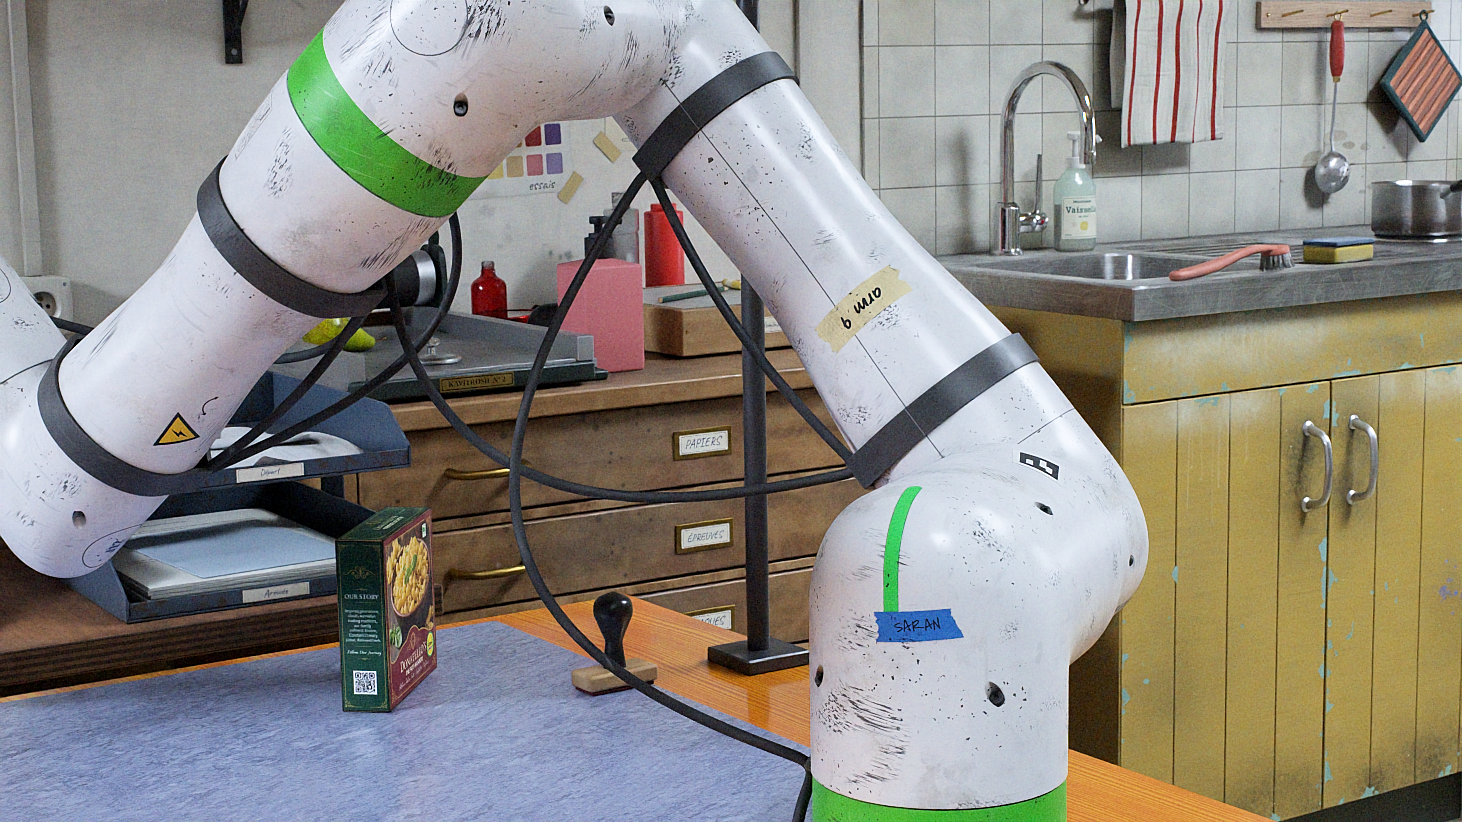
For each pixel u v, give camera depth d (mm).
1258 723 3191
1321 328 3169
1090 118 3294
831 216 1334
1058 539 1169
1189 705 3111
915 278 1327
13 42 2696
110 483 1359
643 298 2896
